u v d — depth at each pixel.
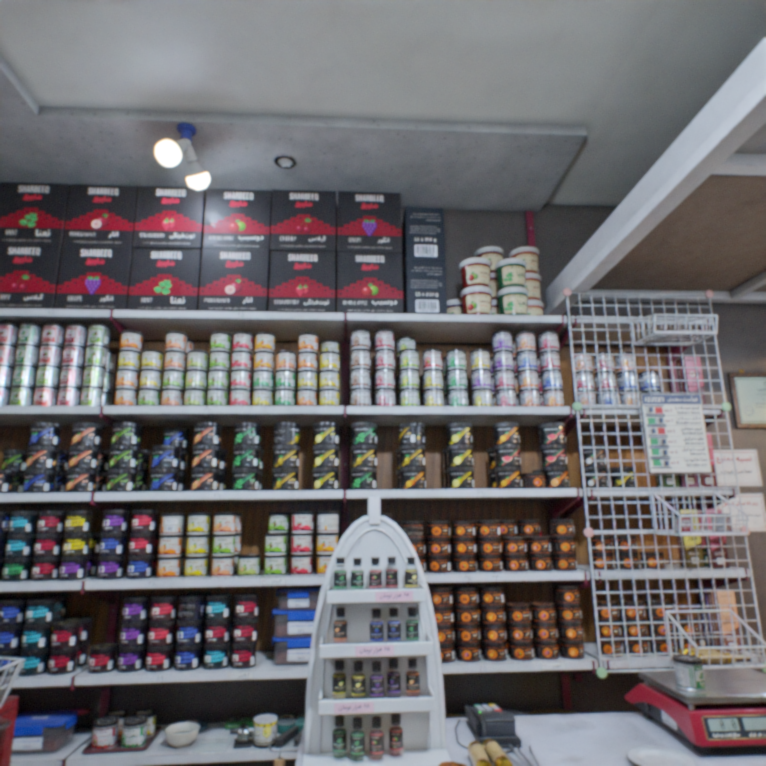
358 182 2.413
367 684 1.271
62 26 1.691
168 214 2.226
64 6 1.626
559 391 2.170
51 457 2.011
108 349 2.133
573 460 2.395
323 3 1.622
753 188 1.760
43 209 2.200
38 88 1.930
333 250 2.238
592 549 2.085
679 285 2.491
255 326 2.221
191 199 2.246
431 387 2.143
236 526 2.073
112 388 2.175
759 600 2.319
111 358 2.181
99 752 1.806
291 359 2.135
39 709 2.061
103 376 2.093
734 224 1.975
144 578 1.927
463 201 2.567
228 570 1.951
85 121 2.032
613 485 2.153
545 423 2.150
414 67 1.854
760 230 2.020
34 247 2.157
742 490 2.419
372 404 2.392
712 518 1.967
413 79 1.905
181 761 1.791
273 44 1.759
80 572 1.930
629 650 2.009
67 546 1.930
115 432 2.029
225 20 1.674
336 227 2.379
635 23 1.702
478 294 2.233
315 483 2.043
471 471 2.090
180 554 1.973
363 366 2.137
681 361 2.275
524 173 2.364
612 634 1.949
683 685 1.290
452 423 2.122
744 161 1.581
